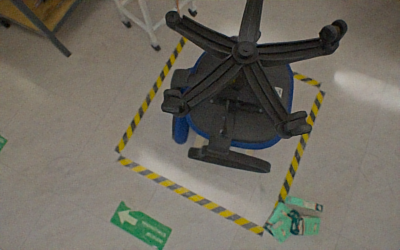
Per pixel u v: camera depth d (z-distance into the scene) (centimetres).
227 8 179.4
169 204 141.0
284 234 127.9
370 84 161.8
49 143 151.4
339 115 155.8
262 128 95.8
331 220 138.2
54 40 151.3
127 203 141.2
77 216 139.4
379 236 135.8
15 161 148.4
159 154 149.2
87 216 139.3
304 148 149.9
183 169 146.6
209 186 143.7
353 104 157.9
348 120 154.8
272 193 142.5
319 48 74.9
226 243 135.1
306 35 172.6
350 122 154.4
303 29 174.1
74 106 158.3
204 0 181.5
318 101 158.5
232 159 97.4
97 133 153.1
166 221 138.4
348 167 146.5
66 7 150.0
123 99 159.5
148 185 144.0
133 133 153.0
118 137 152.3
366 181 144.2
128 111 157.1
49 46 171.0
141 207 140.6
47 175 145.9
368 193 142.3
